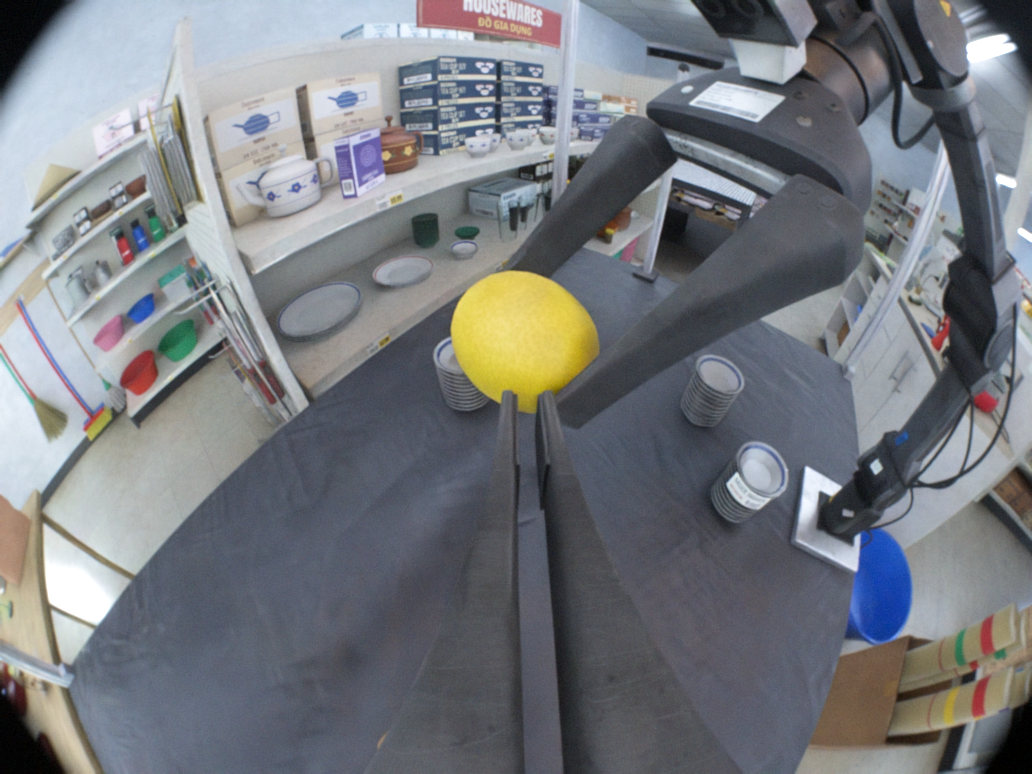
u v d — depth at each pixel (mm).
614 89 1654
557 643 60
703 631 333
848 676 508
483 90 802
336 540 408
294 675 272
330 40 1489
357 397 581
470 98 788
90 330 1060
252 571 355
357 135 501
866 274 1678
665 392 607
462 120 818
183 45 128
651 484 483
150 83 672
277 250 459
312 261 865
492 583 58
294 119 503
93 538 834
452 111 772
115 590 718
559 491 76
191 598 300
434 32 1812
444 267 964
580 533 67
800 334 2219
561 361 117
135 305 1299
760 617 333
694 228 2886
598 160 140
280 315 747
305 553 388
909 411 785
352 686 279
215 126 369
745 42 72
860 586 924
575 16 528
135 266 1093
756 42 68
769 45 64
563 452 85
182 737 140
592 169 141
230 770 139
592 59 4048
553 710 279
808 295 86
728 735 228
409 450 514
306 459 490
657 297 826
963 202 81
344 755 213
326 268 917
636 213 2148
